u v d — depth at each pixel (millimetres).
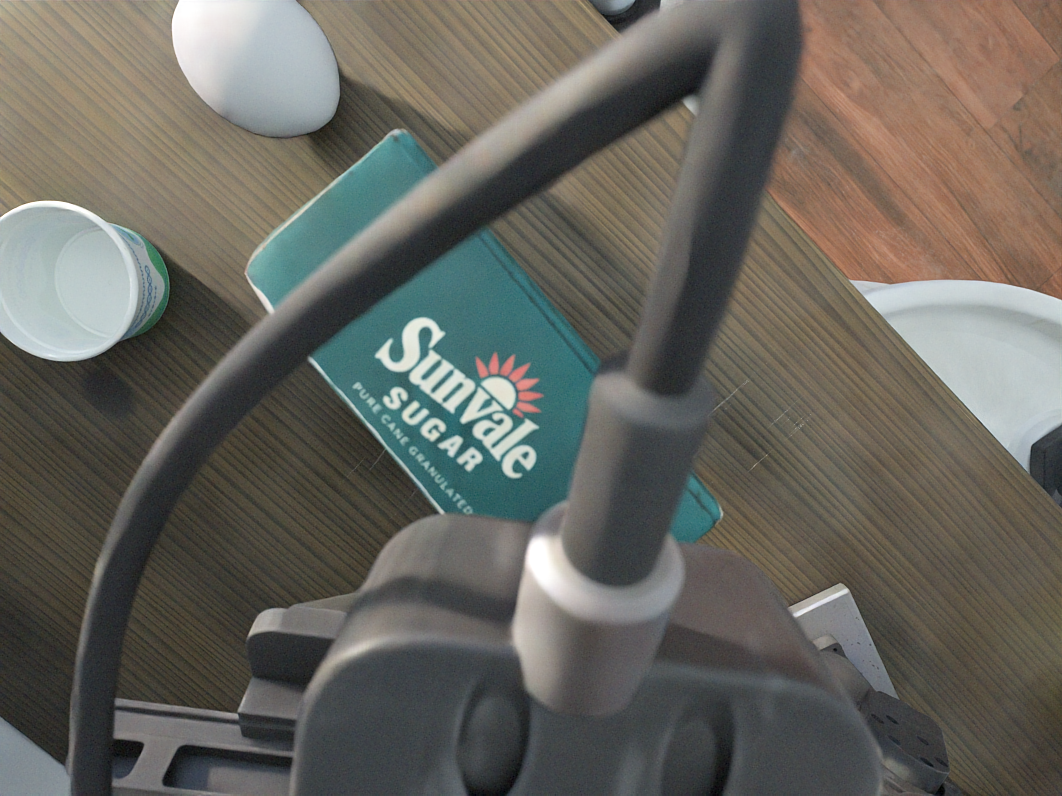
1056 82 1336
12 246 332
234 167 358
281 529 391
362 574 396
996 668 414
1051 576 405
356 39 350
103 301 366
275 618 132
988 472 394
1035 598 407
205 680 405
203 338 372
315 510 389
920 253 1384
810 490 393
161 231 363
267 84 298
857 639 397
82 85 351
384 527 392
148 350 373
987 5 1310
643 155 362
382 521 391
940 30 1316
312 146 358
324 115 320
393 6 347
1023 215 1376
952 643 411
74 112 353
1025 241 1384
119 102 352
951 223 1375
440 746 53
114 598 66
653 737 53
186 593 396
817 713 53
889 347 381
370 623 55
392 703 52
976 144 1352
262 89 299
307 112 313
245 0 292
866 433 388
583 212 366
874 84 1329
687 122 359
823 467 391
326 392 379
